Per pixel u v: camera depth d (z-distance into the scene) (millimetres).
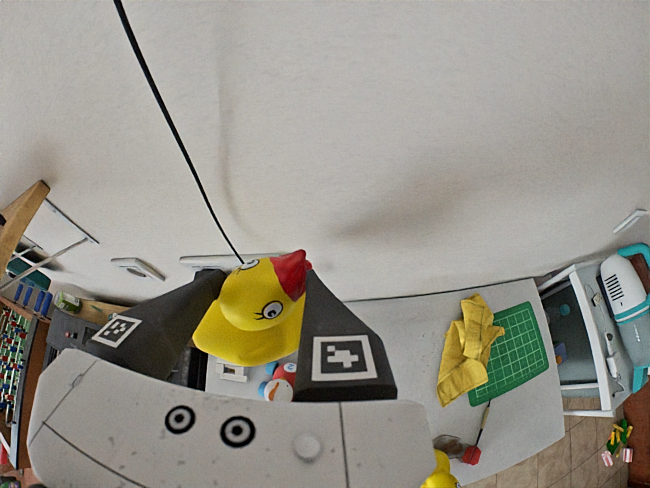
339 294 401
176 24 61
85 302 528
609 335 210
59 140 90
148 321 71
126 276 348
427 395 315
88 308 514
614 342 202
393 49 83
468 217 205
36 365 293
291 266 126
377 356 61
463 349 342
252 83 98
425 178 162
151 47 67
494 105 101
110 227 202
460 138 127
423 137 130
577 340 389
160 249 251
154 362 65
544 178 147
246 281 118
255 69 92
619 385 147
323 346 65
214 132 123
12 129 57
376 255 272
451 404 298
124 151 120
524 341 330
